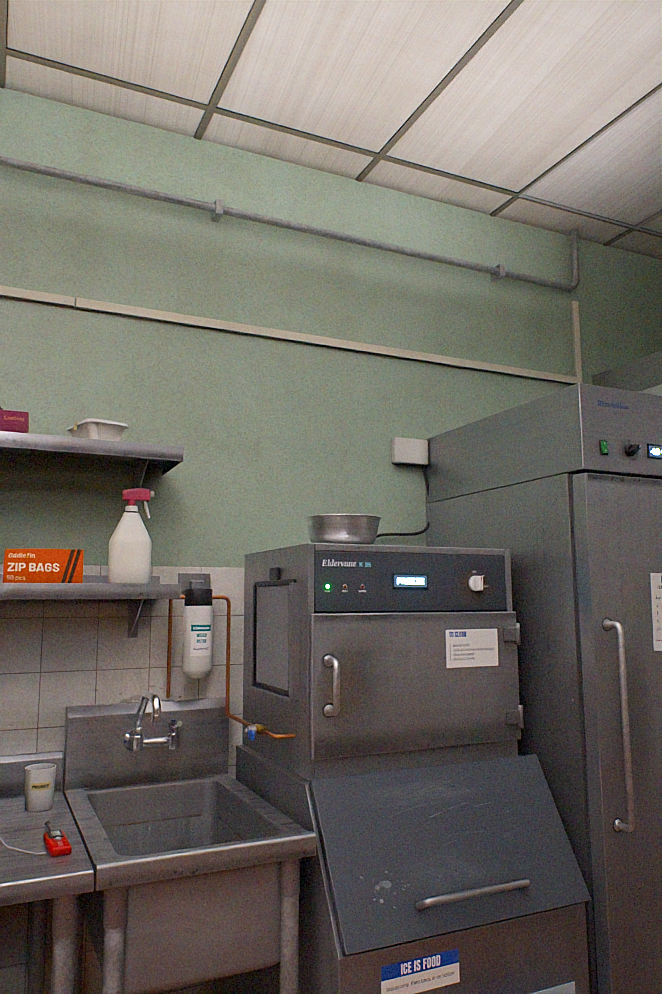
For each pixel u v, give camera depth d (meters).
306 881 1.711
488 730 1.996
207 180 2.477
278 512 2.433
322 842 1.654
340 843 1.660
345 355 2.616
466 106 2.325
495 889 1.676
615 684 1.914
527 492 2.166
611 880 1.830
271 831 1.726
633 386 2.899
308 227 2.557
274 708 2.011
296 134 2.458
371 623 1.888
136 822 2.040
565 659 1.988
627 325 3.234
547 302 3.053
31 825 1.704
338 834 1.671
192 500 2.316
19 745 2.026
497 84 2.226
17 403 2.135
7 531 2.081
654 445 2.086
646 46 2.074
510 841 1.816
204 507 2.330
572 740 1.949
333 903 1.588
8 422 1.909
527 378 2.956
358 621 1.874
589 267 3.181
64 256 2.245
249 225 2.522
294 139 2.488
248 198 2.533
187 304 2.392
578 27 2.005
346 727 1.823
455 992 1.645
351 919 1.569
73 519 2.160
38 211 2.230
